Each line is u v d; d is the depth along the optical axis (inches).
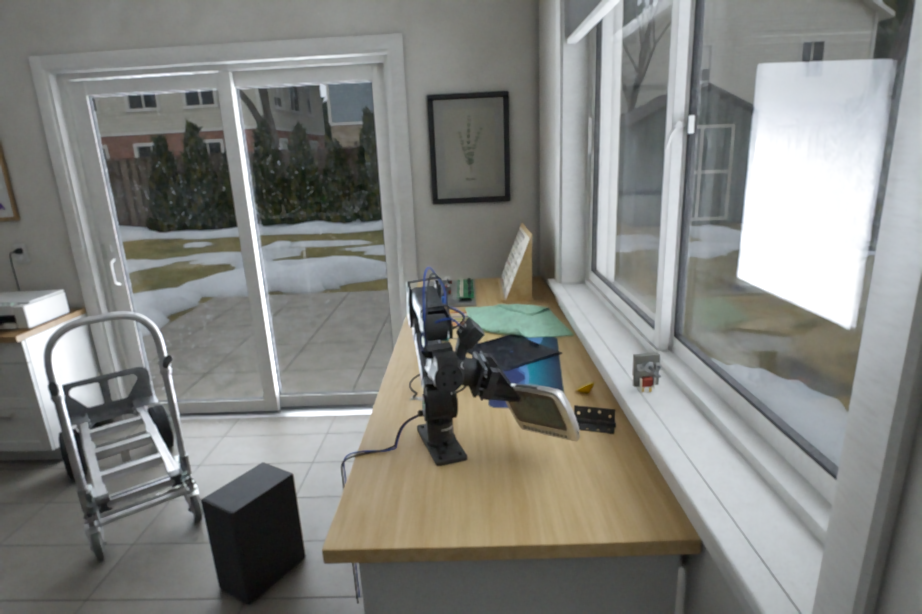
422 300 50.00
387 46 107.75
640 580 40.84
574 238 90.11
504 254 119.50
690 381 50.05
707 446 40.87
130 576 82.62
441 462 47.65
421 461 48.60
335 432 124.07
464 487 44.52
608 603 41.48
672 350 57.35
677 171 52.47
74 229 118.98
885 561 20.34
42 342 111.56
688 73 50.38
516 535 38.65
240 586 75.91
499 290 106.95
